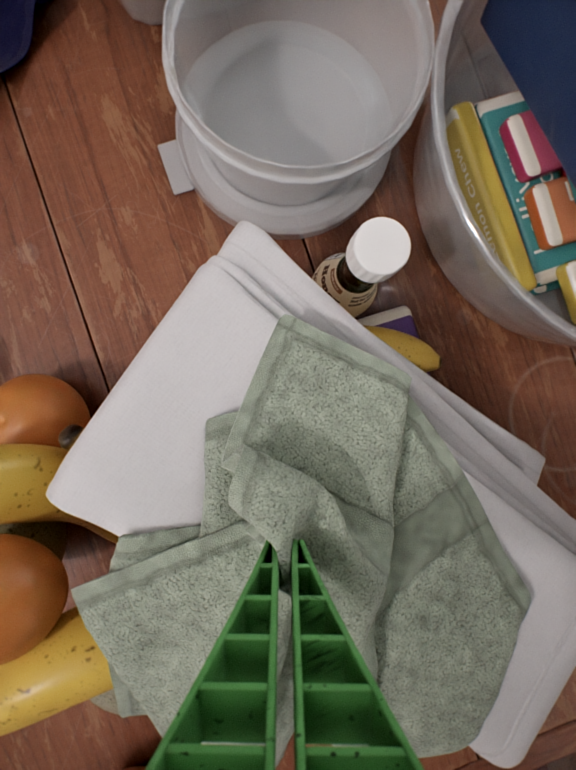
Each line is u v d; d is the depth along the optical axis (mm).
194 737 115
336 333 219
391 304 300
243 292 201
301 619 146
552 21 216
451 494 210
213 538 183
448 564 212
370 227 203
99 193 290
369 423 196
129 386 194
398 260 203
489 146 276
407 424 208
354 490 196
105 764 287
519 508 244
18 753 285
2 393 243
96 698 236
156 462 193
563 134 232
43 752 285
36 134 289
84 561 288
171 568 183
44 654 202
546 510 256
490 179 265
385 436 195
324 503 175
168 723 205
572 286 264
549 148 262
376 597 178
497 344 304
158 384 194
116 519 187
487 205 267
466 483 212
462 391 302
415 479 207
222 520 186
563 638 227
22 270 288
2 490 198
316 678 133
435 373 301
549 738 303
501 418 303
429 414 234
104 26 291
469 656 206
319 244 298
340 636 130
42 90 289
